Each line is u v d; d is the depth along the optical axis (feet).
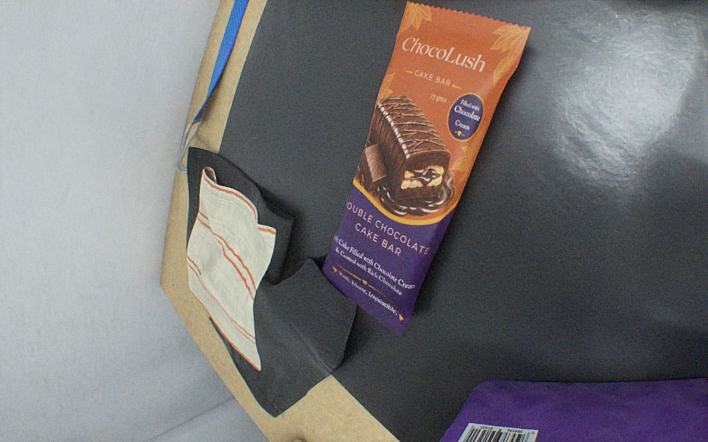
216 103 1.125
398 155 0.643
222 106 1.104
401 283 0.674
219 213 1.107
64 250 1.138
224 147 1.115
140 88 1.063
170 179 1.390
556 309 0.578
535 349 0.608
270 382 1.137
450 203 0.613
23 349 1.145
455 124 0.565
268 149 0.980
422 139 0.608
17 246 0.956
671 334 0.453
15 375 1.151
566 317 0.568
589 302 0.541
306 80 0.863
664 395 0.419
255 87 0.987
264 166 1.000
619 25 0.448
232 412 3.159
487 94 0.531
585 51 0.491
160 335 1.896
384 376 0.836
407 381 0.797
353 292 0.791
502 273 0.635
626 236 0.494
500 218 0.626
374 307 0.761
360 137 0.788
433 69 0.573
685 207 0.429
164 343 1.967
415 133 0.615
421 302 0.748
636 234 0.483
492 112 0.560
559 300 0.574
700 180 0.409
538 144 0.567
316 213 0.898
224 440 2.863
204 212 1.201
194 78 1.206
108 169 1.134
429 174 0.608
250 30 0.981
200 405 2.840
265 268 0.935
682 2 0.374
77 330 1.372
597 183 0.515
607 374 0.525
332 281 0.827
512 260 0.621
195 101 1.212
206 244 1.223
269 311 0.913
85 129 0.982
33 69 0.737
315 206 0.897
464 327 0.694
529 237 0.597
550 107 0.544
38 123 0.835
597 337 0.535
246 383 1.219
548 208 0.571
